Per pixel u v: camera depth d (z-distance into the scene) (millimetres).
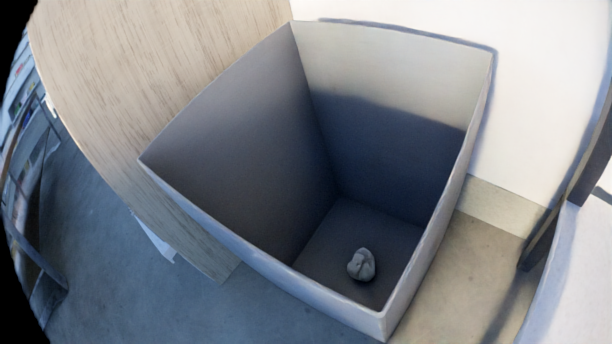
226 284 538
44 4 110
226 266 534
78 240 662
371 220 579
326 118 483
